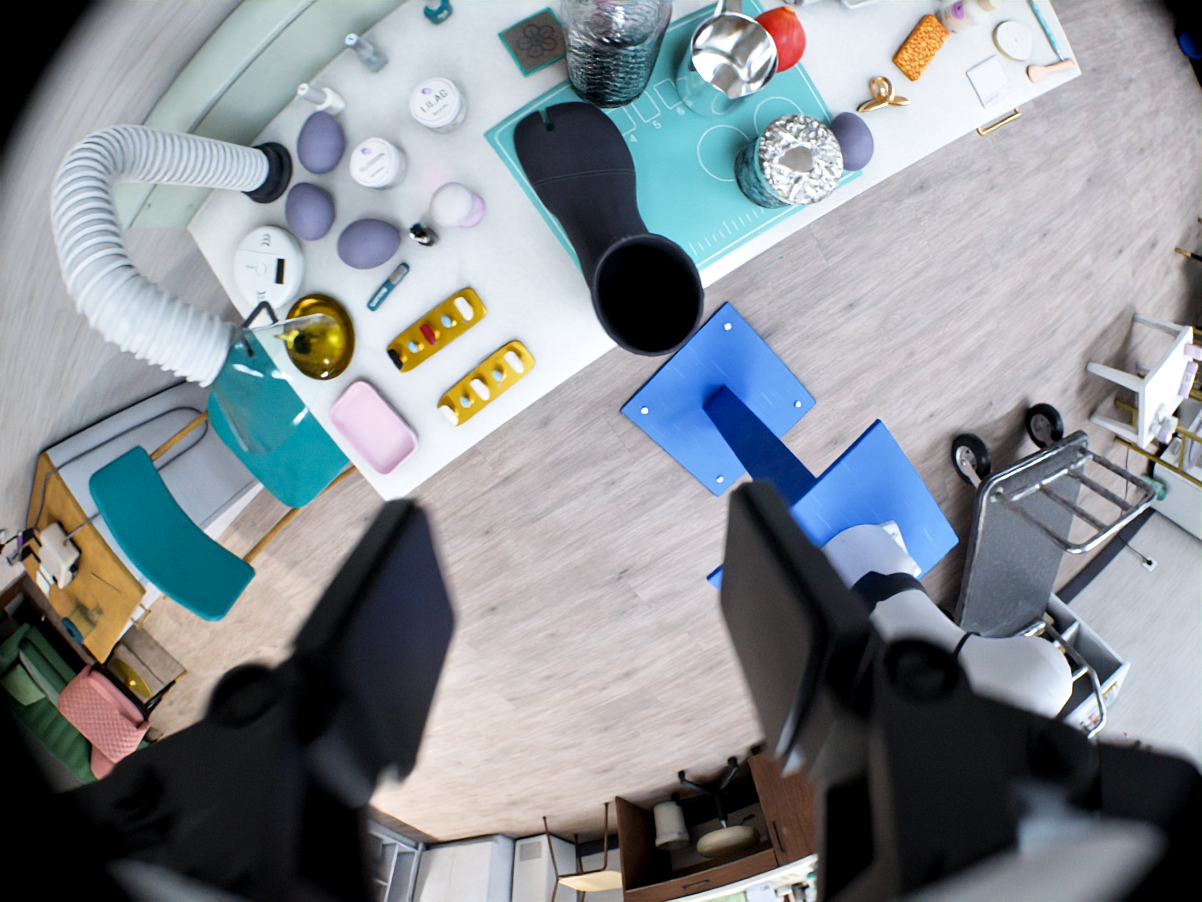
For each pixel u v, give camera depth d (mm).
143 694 1842
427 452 582
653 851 2102
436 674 71
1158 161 1116
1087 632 1485
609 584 1621
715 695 1922
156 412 827
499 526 1499
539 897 1976
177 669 1740
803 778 1787
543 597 1622
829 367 1390
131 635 1641
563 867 2270
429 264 498
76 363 457
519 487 1452
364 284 497
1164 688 1131
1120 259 1303
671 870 2080
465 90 427
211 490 912
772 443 973
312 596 1564
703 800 2149
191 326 227
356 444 556
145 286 194
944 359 1412
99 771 1429
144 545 587
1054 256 1291
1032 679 308
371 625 51
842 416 1456
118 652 1701
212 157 304
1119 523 913
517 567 1565
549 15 398
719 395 1347
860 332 1355
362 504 1432
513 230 494
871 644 51
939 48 414
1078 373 1490
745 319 1316
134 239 413
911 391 1445
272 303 467
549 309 531
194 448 911
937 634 433
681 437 1421
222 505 928
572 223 447
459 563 1543
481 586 1586
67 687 1014
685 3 405
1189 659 1099
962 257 1282
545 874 2124
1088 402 1552
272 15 265
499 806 2255
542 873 2136
